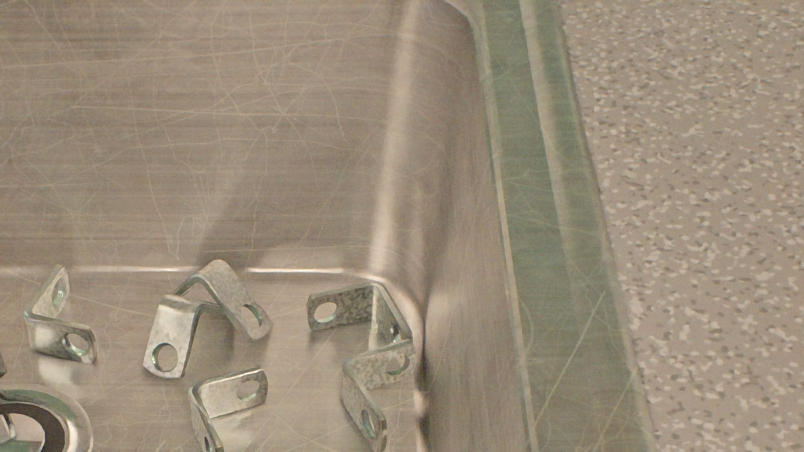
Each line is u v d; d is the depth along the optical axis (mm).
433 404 634
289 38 644
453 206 611
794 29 571
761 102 532
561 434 403
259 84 662
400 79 650
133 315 722
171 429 656
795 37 566
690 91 541
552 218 481
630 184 498
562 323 440
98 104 677
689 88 543
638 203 489
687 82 546
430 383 651
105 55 658
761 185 493
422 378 670
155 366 682
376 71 652
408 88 650
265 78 660
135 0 637
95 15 644
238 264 739
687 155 509
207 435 620
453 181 618
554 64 555
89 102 676
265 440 648
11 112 684
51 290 709
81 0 639
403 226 699
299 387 674
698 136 518
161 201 714
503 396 449
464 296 556
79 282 745
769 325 437
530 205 488
